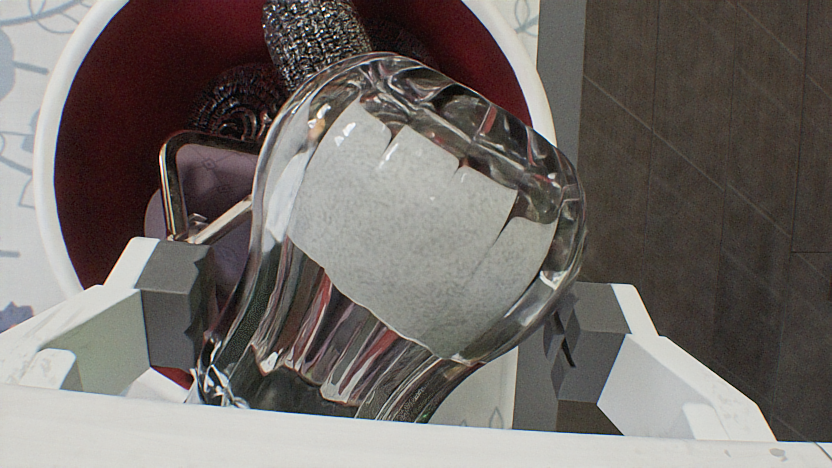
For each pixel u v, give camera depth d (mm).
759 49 1286
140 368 114
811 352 1379
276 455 73
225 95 313
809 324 1370
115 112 288
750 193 1317
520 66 241
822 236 1352
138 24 264
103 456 70
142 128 310
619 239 1285
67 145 248
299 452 74
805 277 1356
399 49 293
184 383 241
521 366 411
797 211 1336
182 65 313
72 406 75
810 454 84
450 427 82
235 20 312
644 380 113
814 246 1351
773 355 1366
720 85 1281
